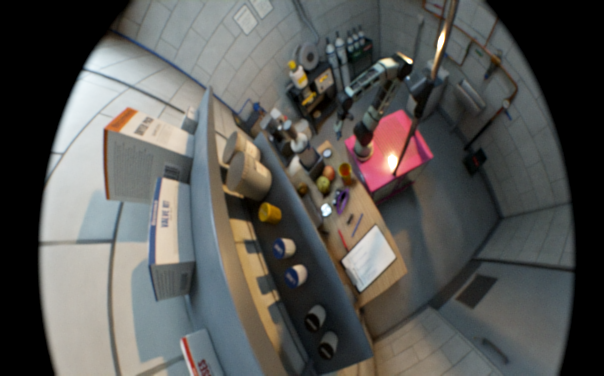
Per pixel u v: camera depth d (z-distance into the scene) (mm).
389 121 733
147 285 112
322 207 817
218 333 92
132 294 80
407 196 1191
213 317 95
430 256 1088
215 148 122
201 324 122
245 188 371
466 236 795
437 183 964
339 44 686
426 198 1067
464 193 758
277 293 453
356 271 733
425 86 153
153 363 78
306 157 626
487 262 482
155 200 79
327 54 809
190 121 149
